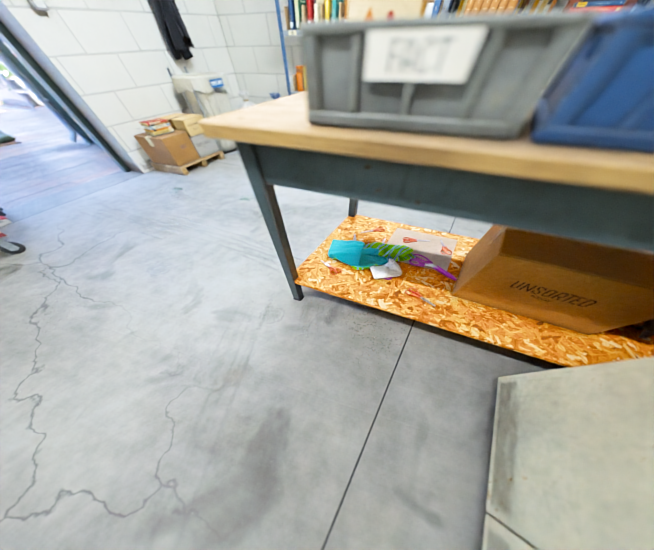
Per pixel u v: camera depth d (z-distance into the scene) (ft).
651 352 2.279
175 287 3.890
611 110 0.784
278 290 3.799
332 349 3.069
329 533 1.937
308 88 1.044
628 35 0.644
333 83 1.010
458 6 5.148
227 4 6.669
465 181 1.125
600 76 0.722
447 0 4.426
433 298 2.793
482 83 0.848
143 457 2.314
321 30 0.861
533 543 1.373
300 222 5.169
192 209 5.654
